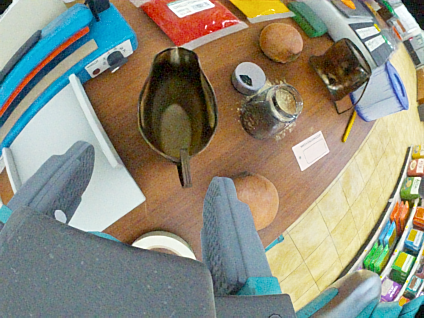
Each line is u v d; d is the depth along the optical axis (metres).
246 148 0.287
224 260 0.068
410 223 0.997
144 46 0.271
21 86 0.143
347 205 1.376
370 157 1.474
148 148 0.264
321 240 1.309
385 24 0.642
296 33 0.238
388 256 1.064
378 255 1.125
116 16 0.211
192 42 0.284
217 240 0.088
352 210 1.387
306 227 1.288
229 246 0.072
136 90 0.265
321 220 1.316
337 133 0.323
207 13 0.261
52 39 0.126
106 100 0.257
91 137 0.212
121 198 0.216
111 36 0.210
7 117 0.175
